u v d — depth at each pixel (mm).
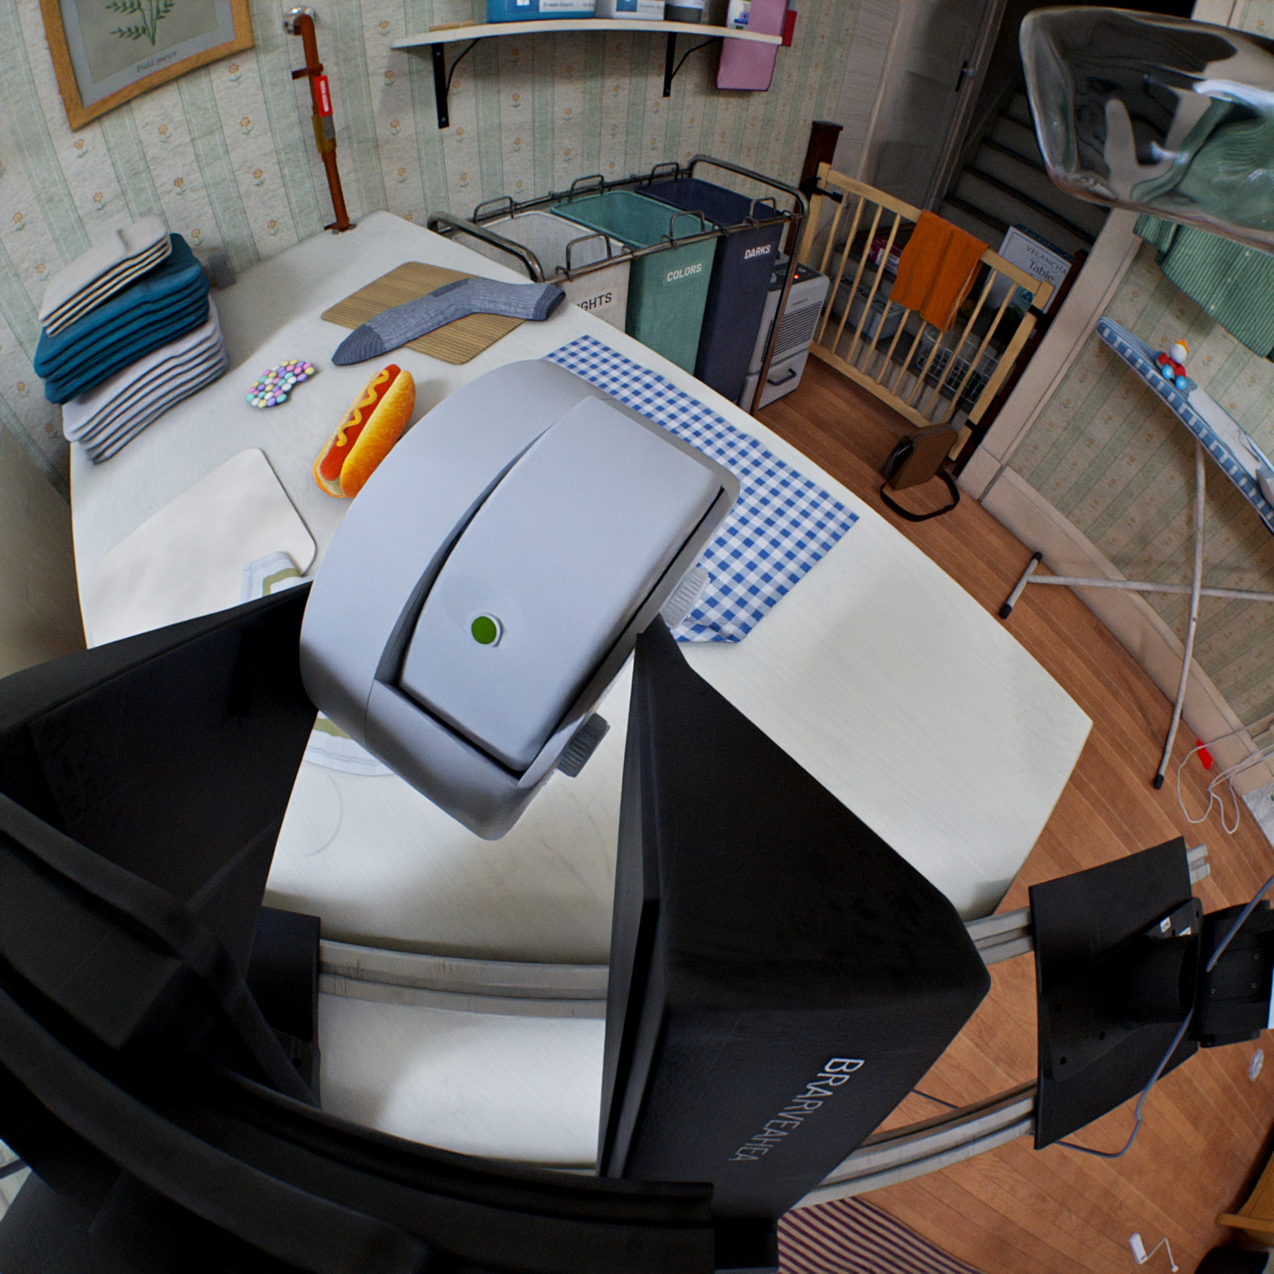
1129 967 240
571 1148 238
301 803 325
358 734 88
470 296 573
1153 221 624
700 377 1341
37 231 340
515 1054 266
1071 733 382
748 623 409
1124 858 296
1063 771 366
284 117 524
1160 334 905
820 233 1742
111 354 401
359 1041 257
